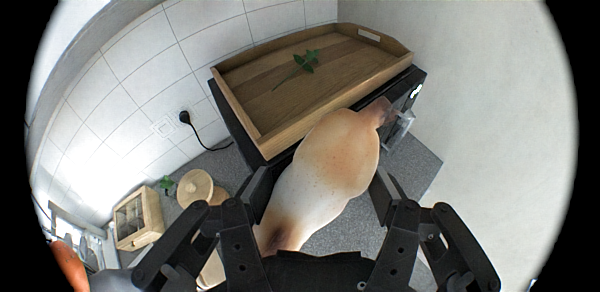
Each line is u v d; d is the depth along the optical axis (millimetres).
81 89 147
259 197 90
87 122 196
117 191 366
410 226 52
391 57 359
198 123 497
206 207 69
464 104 318
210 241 67
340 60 353
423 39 335
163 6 217
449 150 427
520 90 137
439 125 430
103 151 274
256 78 334
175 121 433
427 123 472
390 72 291
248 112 271
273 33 457
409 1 294
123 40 193
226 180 502
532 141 124
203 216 64
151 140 403
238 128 262
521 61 106
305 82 308
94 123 219
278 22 439
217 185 492
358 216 404
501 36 131
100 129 243
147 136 385
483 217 327
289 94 289
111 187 338
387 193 75
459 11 197
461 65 276
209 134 555
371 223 386
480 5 136
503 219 229
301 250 362
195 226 58
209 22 323
